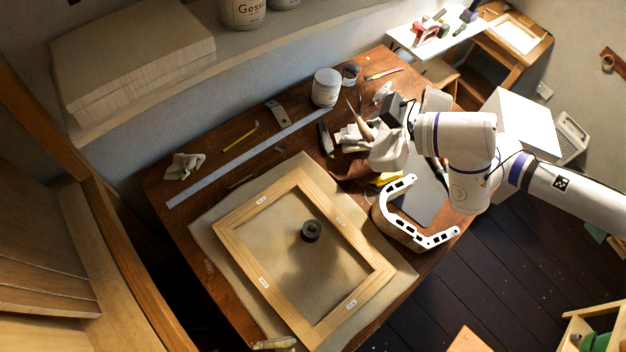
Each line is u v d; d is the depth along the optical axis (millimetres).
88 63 383
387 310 725
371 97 1090
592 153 2023
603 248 1967
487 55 2367
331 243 794
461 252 1785
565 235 1972
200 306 1344
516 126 1452
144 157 821
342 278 751
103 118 400
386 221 779
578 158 2148
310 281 735
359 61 1186
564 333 1574
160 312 511
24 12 339
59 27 406
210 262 719
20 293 300
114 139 690
